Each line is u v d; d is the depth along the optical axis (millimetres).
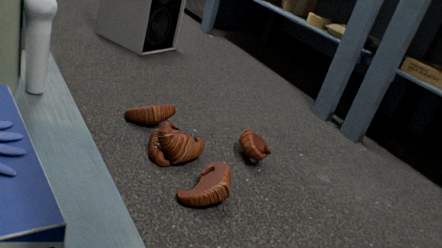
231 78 1780
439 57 1789
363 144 1521
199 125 1274
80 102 1189
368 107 1447
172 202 894
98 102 1221
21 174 317
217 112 1404
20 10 506
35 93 557
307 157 1286
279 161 1209
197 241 806
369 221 1052
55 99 564
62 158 448
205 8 2371
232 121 1372
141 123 1179
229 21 2605
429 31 1748
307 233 931
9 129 367
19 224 272
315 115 1658
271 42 2693
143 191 900
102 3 1744
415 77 1363
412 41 1815
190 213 877
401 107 1942
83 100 1206
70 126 512
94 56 1554
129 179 924
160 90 1437
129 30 1710
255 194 1014
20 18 510
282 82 1943
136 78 1474
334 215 1030
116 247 356
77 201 394
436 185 1375
